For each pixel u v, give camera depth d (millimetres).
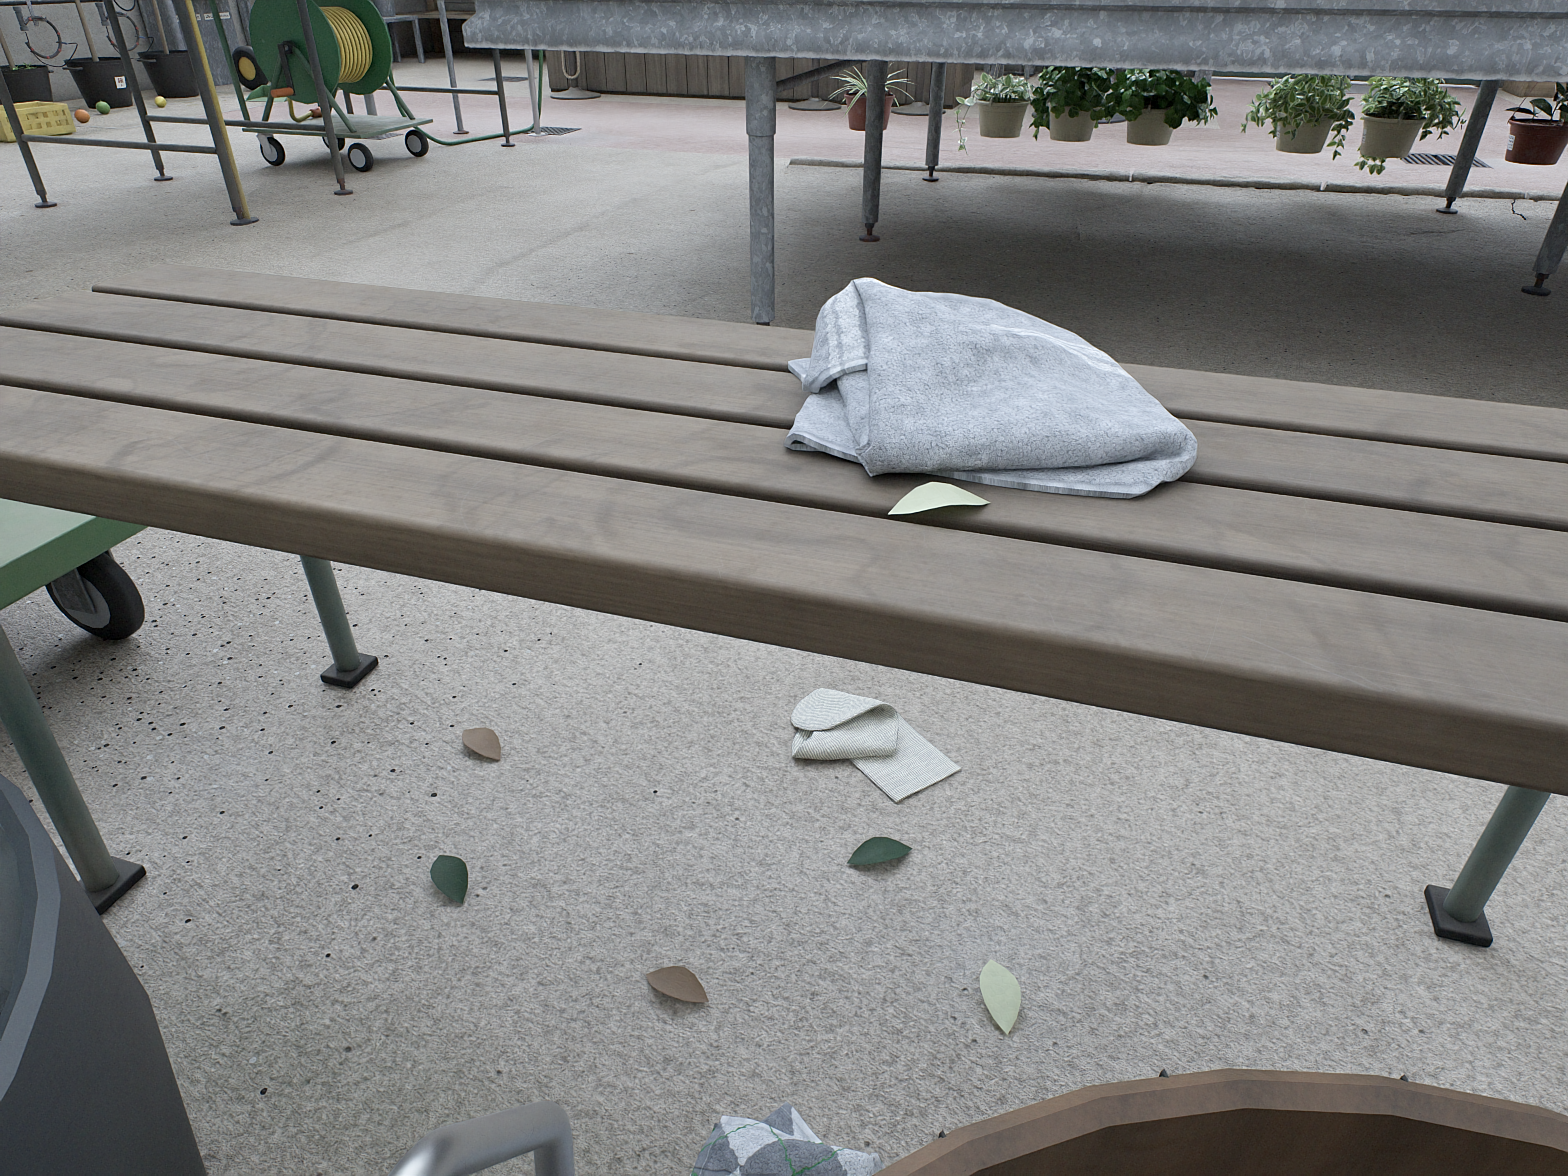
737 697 1081
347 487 532
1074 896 854
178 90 5454
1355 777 979
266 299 819
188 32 2682
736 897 852
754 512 510
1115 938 818
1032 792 960
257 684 1098
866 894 855
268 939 814
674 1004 765
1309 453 573
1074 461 534
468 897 851
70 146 4115
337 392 647
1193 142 4304
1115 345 2061
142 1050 495
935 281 2460
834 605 445
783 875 873
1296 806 946
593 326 763
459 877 860
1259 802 950
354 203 3200
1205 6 1495
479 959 799
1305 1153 344
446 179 3544
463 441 584
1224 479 549
